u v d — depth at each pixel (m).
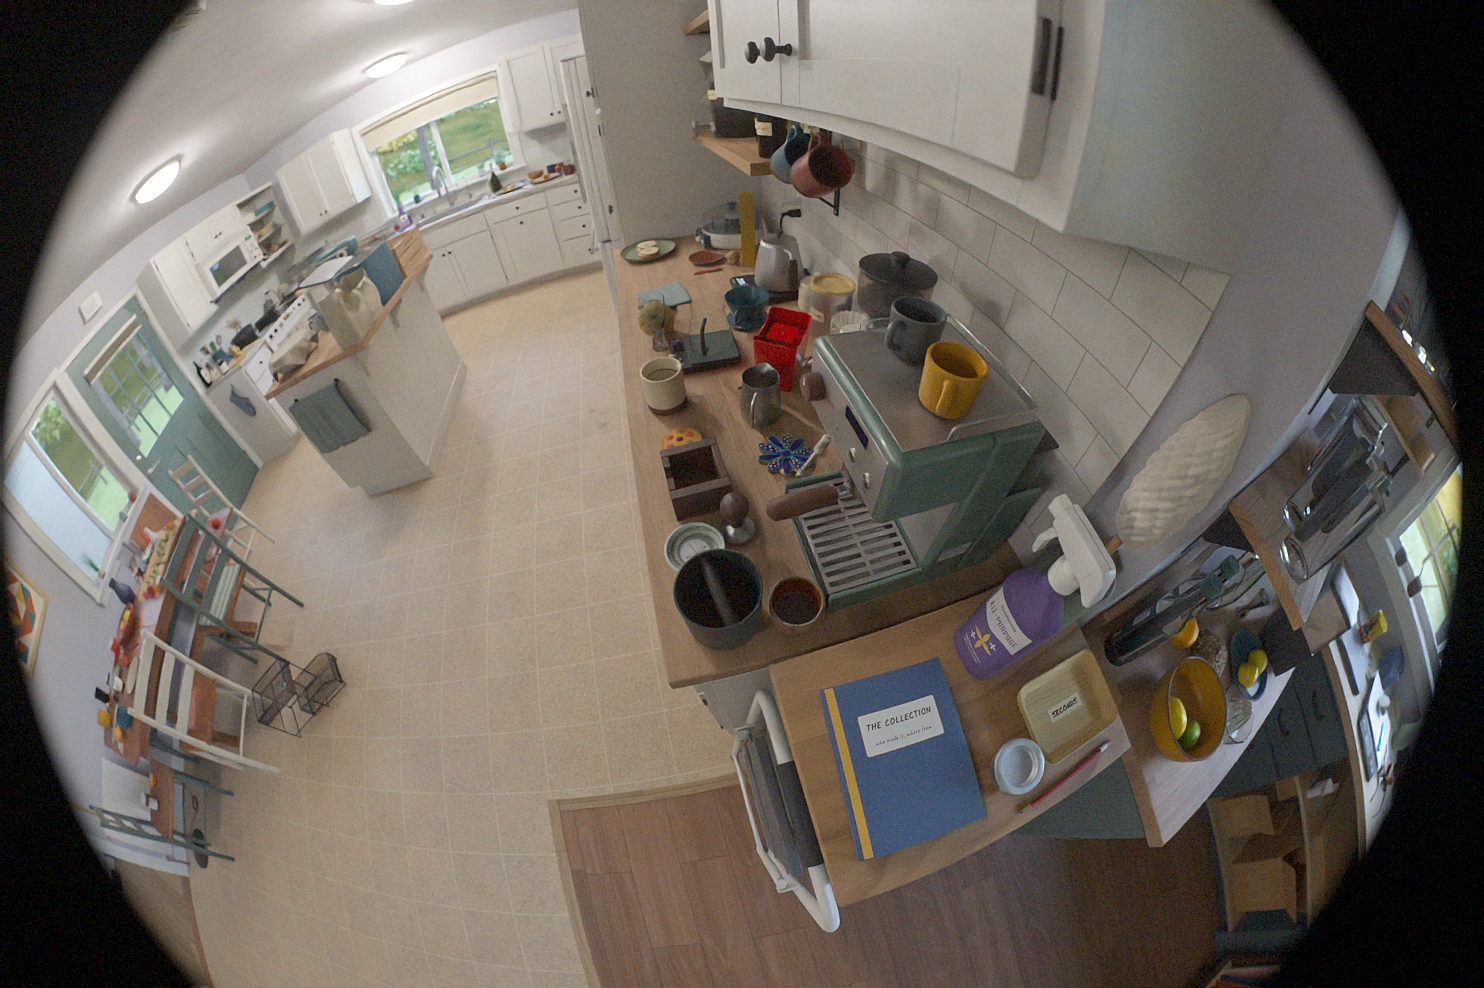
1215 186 0.123
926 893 0.910
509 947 0.809
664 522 0.746
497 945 0.806
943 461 0.375
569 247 3.236
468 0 1.077
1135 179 0.131
